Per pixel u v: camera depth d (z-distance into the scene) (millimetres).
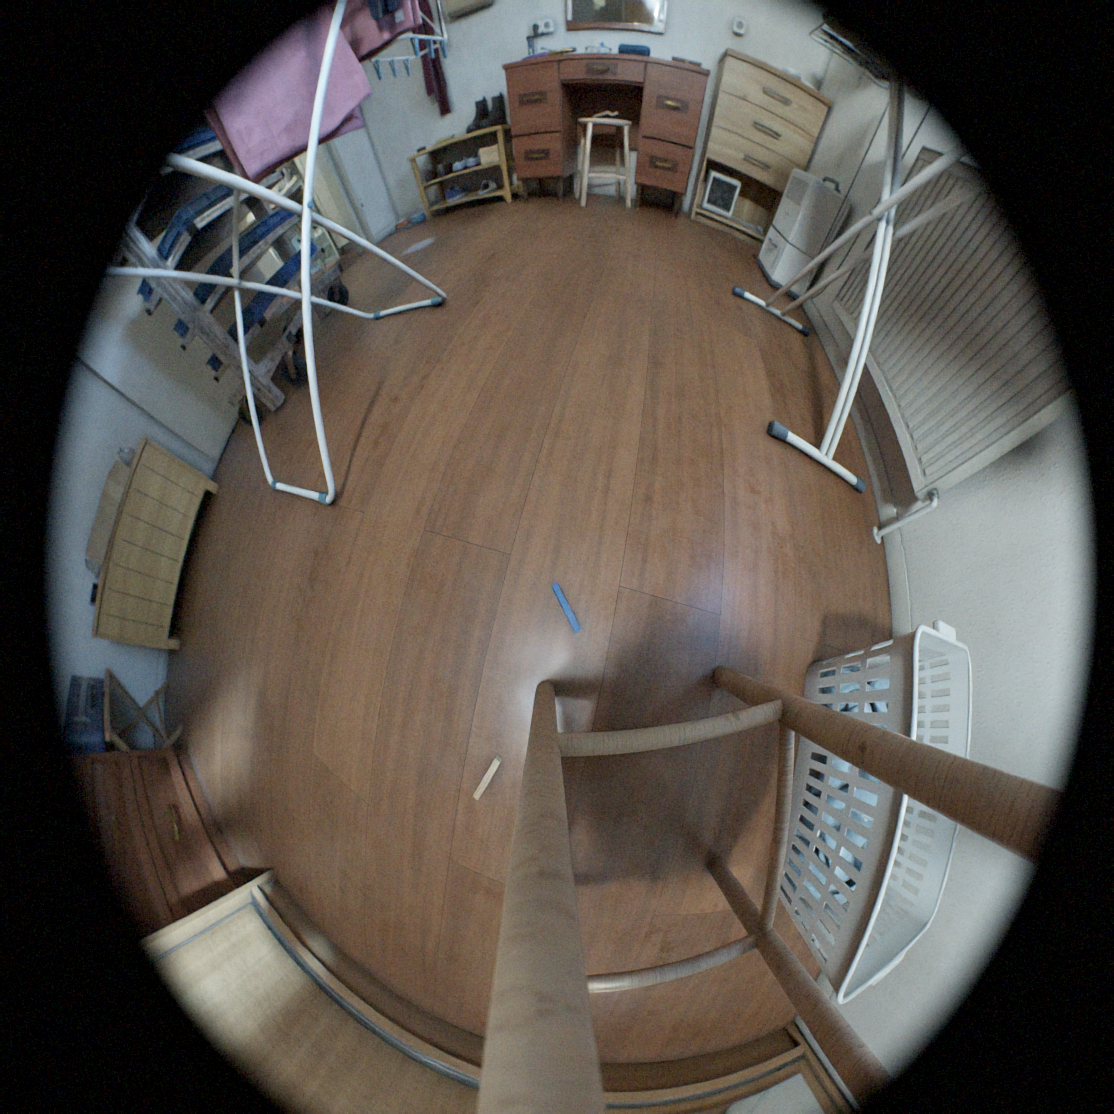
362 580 403
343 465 472
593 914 269
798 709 166
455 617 386
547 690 315
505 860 296
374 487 450
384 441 479
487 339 544
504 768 333
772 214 694
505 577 399
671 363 510
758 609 377
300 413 553
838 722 119
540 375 500
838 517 416
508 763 335
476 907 270
